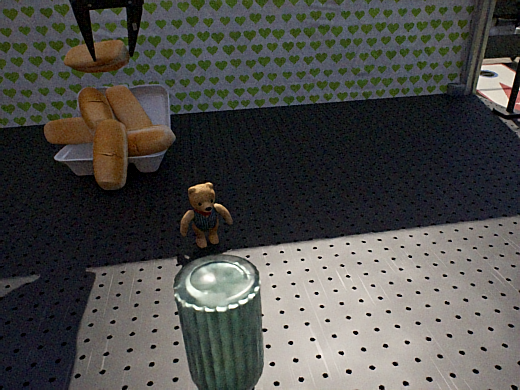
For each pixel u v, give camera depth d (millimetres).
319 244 650
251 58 1224
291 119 1198
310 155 959
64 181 875
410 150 968
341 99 1336
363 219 710
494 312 513
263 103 1299
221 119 1211
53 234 697
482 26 1253
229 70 1231
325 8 1189
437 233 667
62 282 587
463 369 443
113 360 466
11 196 822
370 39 1255
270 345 479
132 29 795
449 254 618
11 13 1067
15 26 1082
